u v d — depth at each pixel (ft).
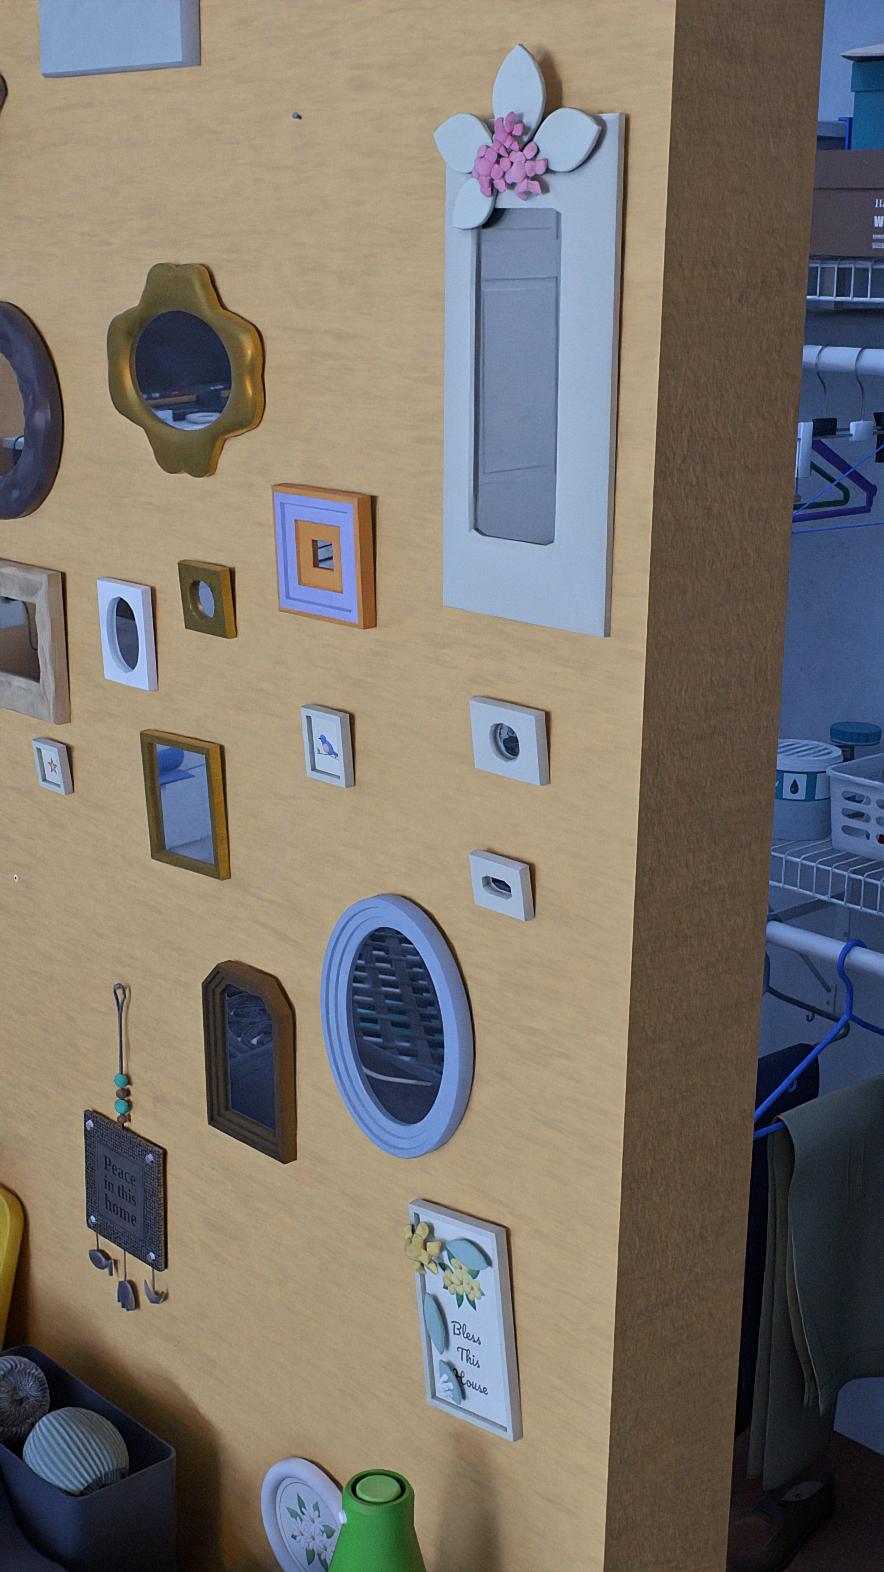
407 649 3.850
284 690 4.146
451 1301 4.024
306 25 3.783
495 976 3.812
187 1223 4.728
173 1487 4.649
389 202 3.694
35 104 4.468
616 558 3.425
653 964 3.591
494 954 3.805
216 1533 4.848
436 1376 4.064
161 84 4.130
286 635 4.113
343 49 3.720
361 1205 4.227
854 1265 9.215
